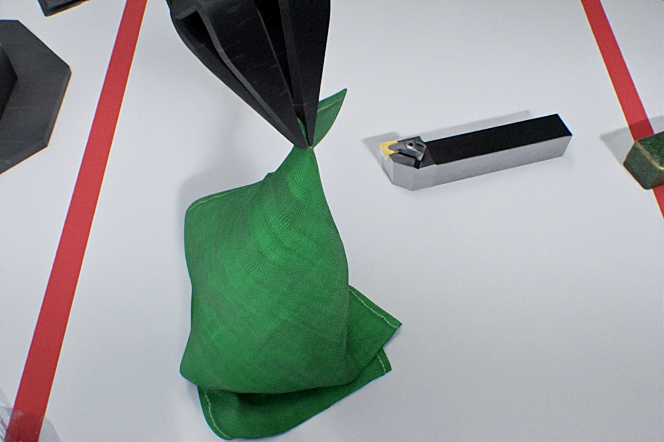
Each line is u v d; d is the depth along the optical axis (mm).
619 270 457
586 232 476
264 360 352
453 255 460
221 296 333
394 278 447
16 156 490
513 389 402
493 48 596
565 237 472
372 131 529
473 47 596
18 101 523
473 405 395
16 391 391
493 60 586
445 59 585
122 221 468
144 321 421
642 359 417
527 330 427
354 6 627
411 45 595
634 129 540
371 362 407
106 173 494
